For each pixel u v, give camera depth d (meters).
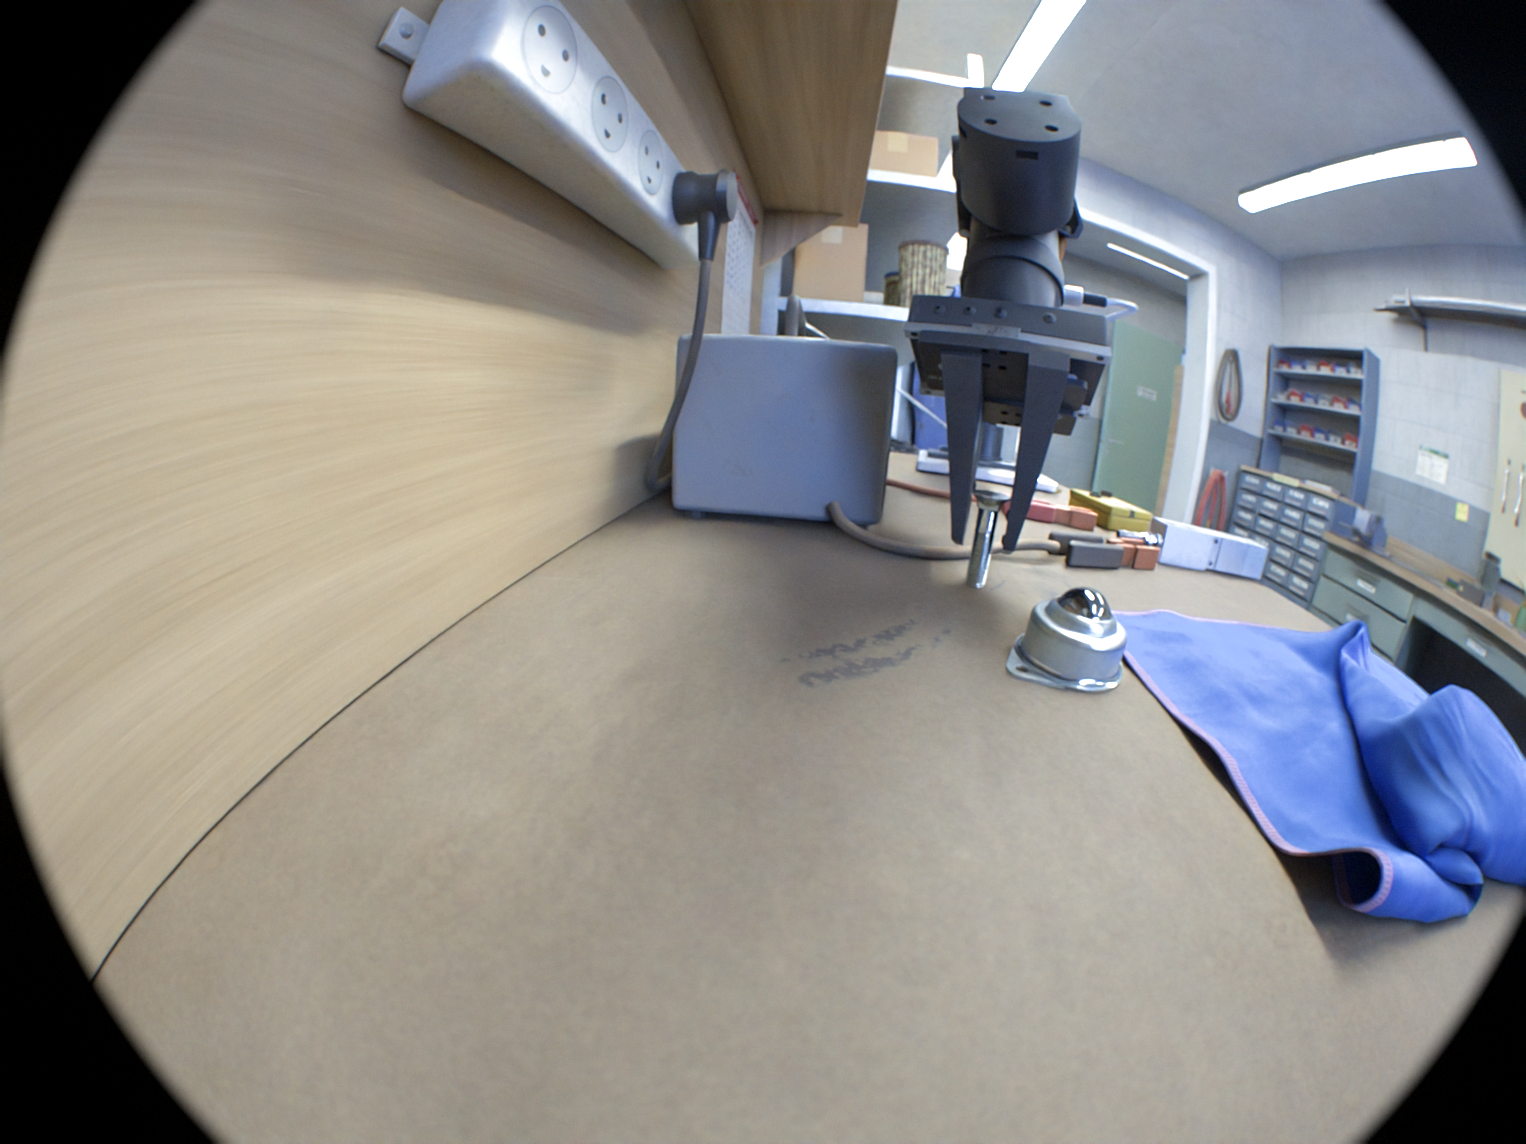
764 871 0.084
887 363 0.288
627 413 0.320
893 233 1.166
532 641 0.160
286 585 0.079
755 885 0.080
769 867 0.085
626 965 0.060
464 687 0.127
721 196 0.226
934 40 1.026
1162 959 0.052
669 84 0.242
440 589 0.151
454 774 0.093
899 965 0.063
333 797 0.071
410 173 0.086
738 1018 0.053
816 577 0.245
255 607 0.068
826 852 0.090
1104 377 3.295
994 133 0.136
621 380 0.300
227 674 0.057
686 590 0.217
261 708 0.067
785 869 0.085
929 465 0.669
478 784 0.092
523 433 0.198
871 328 1.100
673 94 0.255
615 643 0.166
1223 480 1.987
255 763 0.061
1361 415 1.077
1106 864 0.079
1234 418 1.868
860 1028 0.052
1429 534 0.728
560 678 0.141
